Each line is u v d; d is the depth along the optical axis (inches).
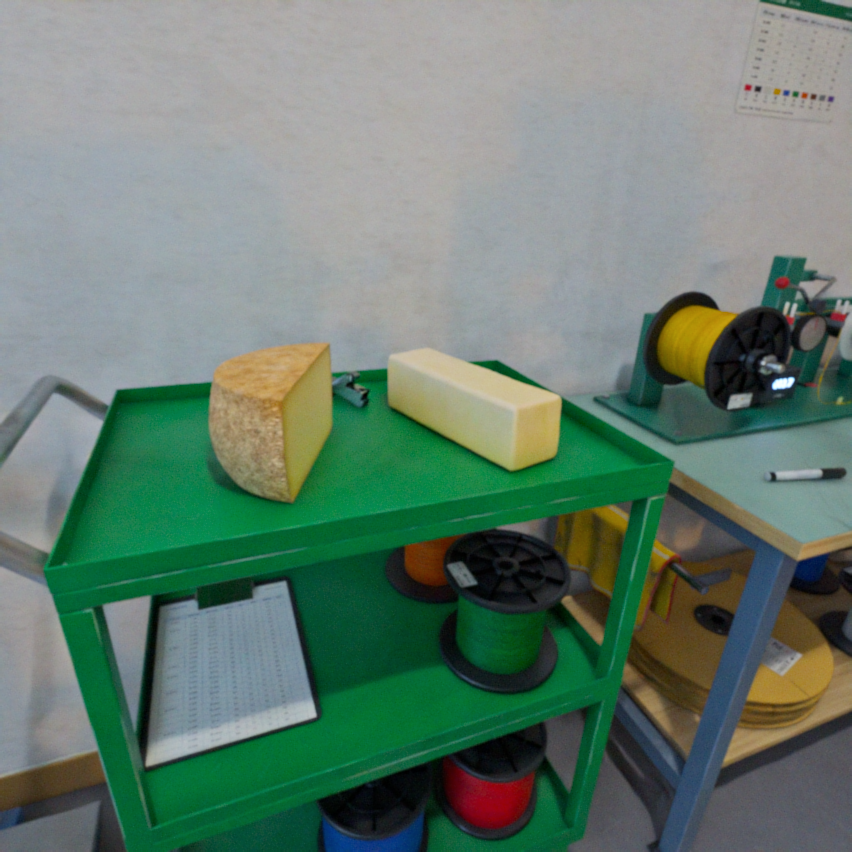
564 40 37.38
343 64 33.22
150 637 33.56
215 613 35.87
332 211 36.20
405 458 27.56
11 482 35.45
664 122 42.47
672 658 46.12
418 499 23.89
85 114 29.74
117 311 33.90
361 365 41.10
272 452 21.67
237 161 33.15
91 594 18.08
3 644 39.36
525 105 38.11
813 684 44.11
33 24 27.66
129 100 30.19
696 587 32.91
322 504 23.24
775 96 45.14
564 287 44.91
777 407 46.74
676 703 45.79
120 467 25.66
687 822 40.16
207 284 35.16
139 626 42.74
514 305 43.87
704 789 38.87
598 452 29.00
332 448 28.34
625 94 40.45
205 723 28.49
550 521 54.78
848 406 47.61
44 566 18.38
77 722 44.01
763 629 33.05
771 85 44.60
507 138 38.54
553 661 32.78
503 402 25.83
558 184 41.26
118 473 25.12
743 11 41.31
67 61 28.66
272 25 31.22
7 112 28.57
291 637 34.17
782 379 45.16
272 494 23.00
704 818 45.89
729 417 44.13
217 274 35.15
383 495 24.10
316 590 38.54
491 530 35.09
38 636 40.08
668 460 26.32
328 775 25.70
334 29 32.37
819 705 46.09
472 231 40.23
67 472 36.46
